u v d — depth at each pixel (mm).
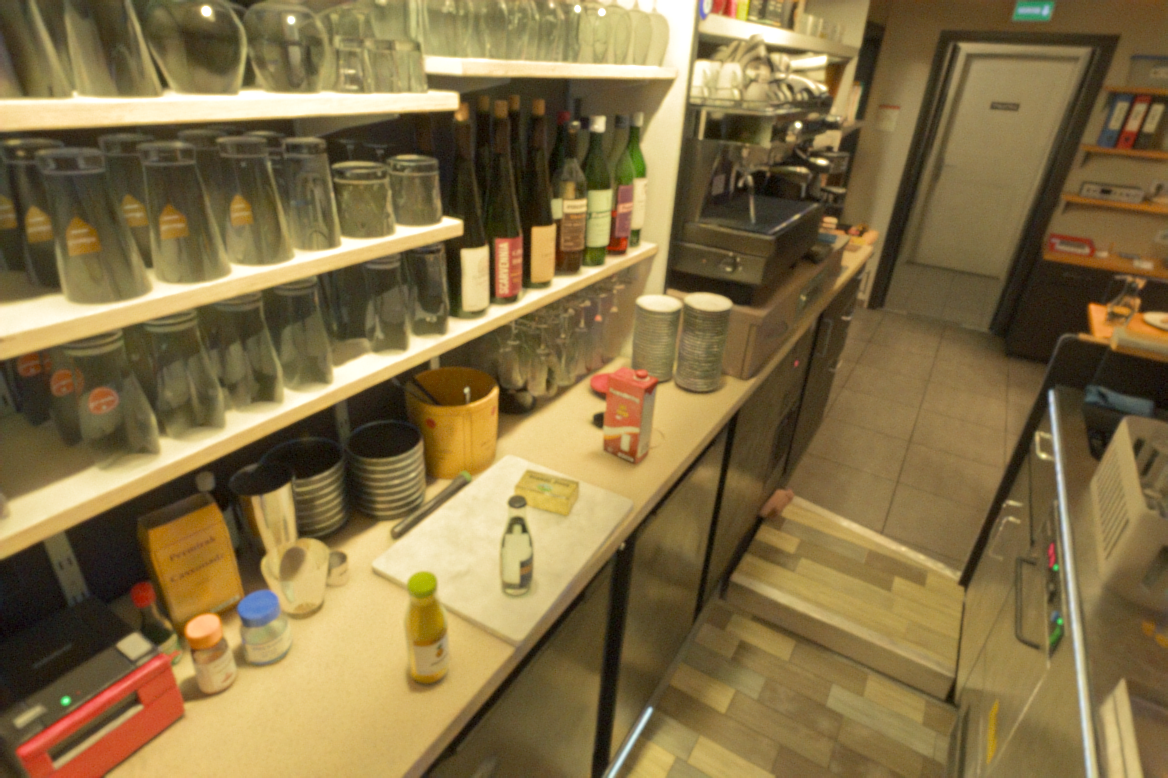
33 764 671
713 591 2287
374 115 925
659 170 1623
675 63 1507
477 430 1273
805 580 2405
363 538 1137
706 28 1547
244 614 861
